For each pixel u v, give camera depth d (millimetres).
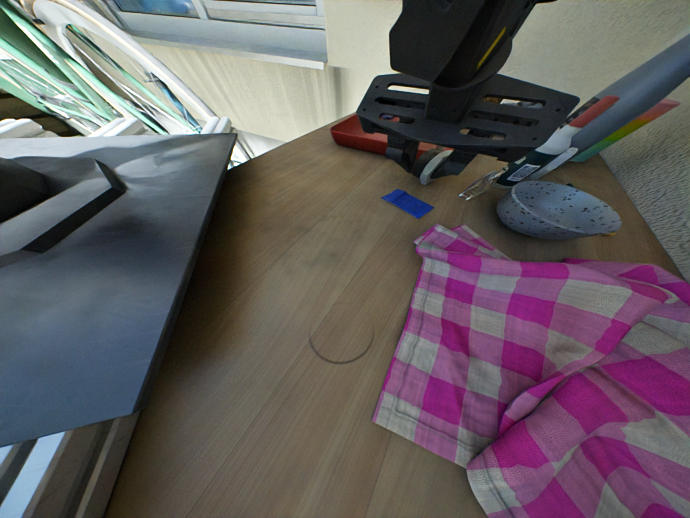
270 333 114
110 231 120
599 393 77
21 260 103
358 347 112
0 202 110
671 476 70
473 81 82
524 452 74
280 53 697
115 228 122
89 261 105
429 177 214
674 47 168
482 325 119
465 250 150
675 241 193
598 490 76
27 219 113
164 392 94
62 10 332
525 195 191
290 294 131
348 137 266
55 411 66
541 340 103
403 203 201
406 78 121
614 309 81
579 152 245
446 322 119
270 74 784
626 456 79
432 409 93
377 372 104
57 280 97
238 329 115
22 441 61
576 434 71
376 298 133
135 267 104
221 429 87
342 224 179
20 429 63
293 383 99
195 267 141
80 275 99
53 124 1394
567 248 174
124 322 86
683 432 70
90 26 339
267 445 84
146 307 91
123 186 150
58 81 564
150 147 195
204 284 133
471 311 126
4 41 540
